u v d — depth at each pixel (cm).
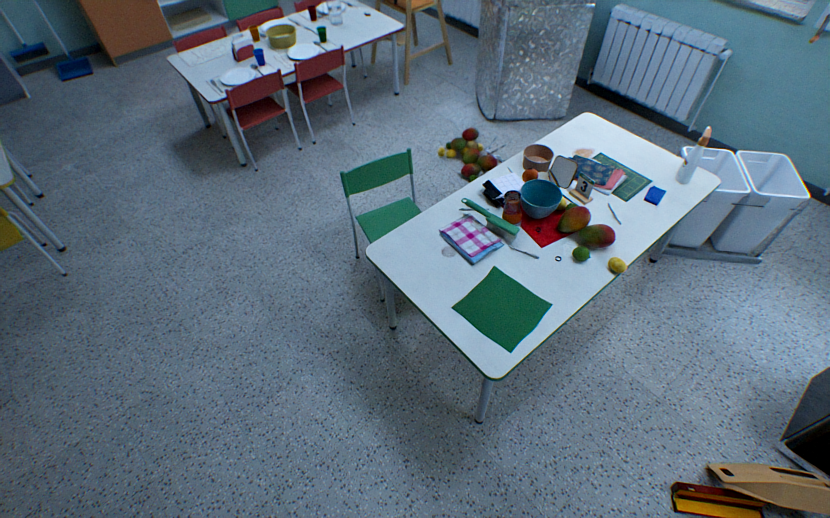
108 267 276.4
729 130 319.2
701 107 317.7
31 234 296.2
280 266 273.3
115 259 280.4
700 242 265.8
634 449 200.6
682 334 236.8
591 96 384.6
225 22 483.2
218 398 220.8
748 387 217.5
